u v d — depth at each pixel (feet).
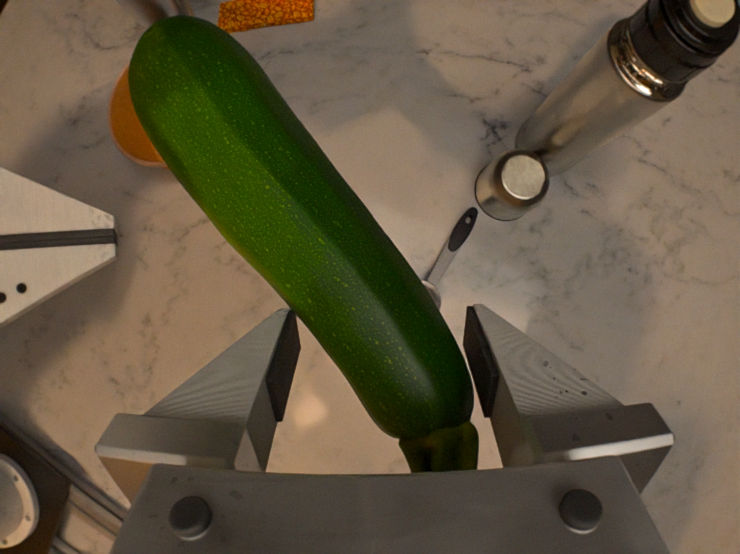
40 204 0.256
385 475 0.180
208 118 0.365
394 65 1.373
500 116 1.359
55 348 1.383
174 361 1.368
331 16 1.384
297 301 0.362
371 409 0.340
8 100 1.420
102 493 1.364
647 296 1.329
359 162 1.367
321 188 0.371
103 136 1.398
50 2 1.427
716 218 1.327
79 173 1.397
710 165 1.333
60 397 1.378
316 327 0.358
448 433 0.325
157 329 1.372
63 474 1.329
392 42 1.375
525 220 1.348
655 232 1.334
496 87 1.362
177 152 0.384
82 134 1.401
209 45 0.389
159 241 1.380
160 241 1.380
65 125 1.405
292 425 1.352
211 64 0.380
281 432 1.352
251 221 0.362
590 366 1.329
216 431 0.233
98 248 0.284
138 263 1.380
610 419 0.229
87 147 1.399
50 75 1.415
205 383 0.288
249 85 0.389
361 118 1.371
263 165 0.360
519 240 1.347
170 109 0.371
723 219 1.326
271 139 0.373
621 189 1.341
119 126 1.196
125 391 1.370
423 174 1.361
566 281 1.339
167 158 0.399
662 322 1.325
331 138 1.372
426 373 0.325
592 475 0.168
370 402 0.339
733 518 1.292
